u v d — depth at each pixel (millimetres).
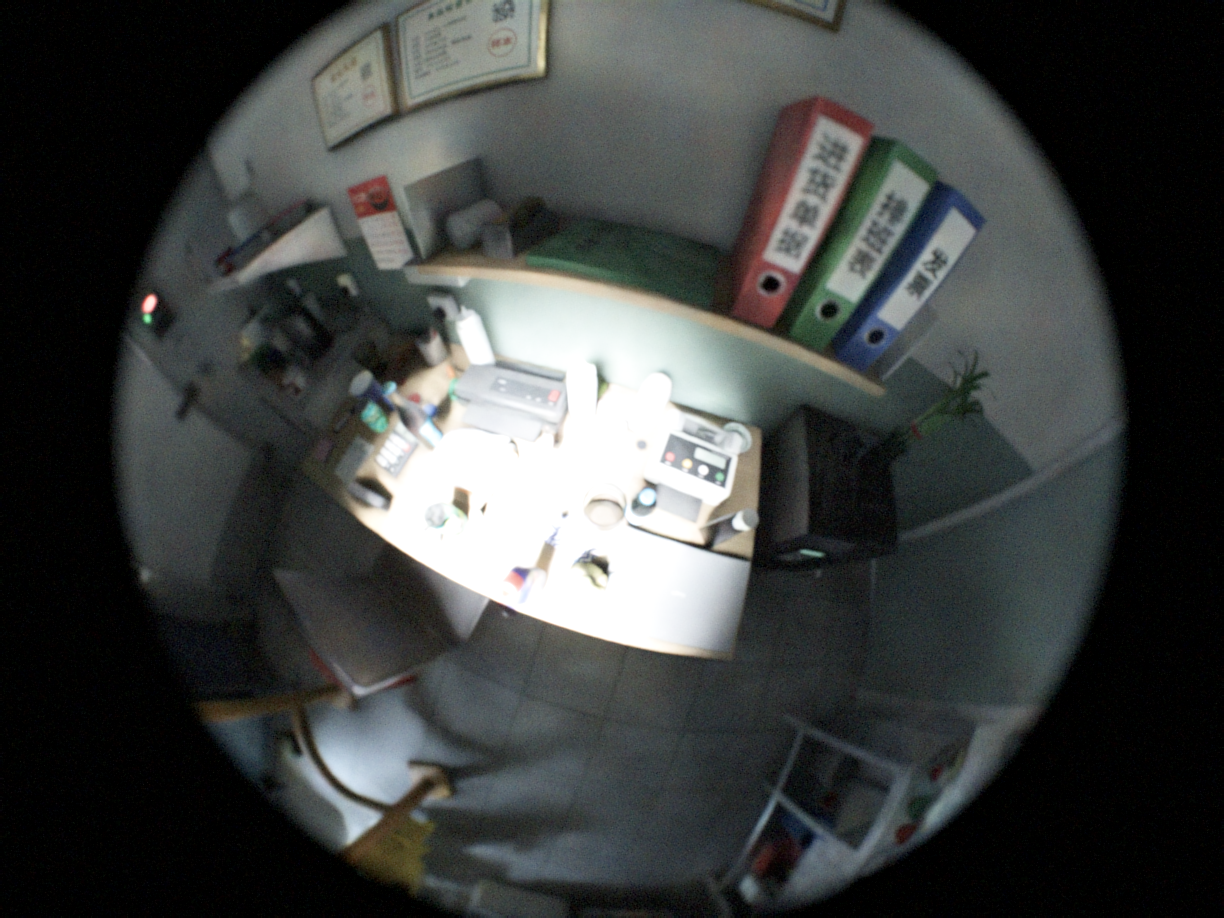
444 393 784
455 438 675
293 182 285
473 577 551
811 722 719
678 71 183
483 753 707
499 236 327
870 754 333
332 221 450
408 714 728
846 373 319
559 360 832
